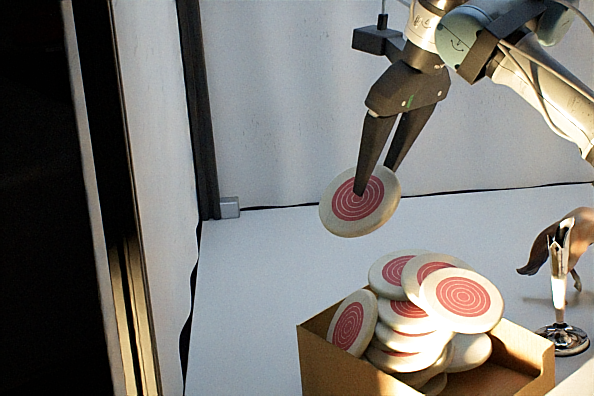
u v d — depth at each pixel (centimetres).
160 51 206.3
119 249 134.7
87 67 128.0
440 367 181.5
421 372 180.5
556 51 236.4
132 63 170.0
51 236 313.2
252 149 242.5
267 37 234.8
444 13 162.9
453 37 149.4
